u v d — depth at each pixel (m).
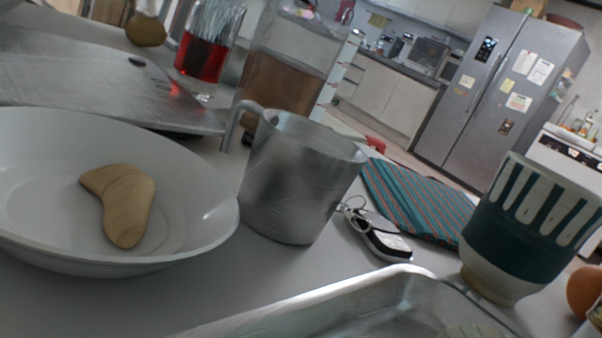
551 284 0.403
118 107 0.292
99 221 0.193
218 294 0.192
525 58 4.003
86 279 0.167
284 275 0.228
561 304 0.365
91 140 0.231
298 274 0.235
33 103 0.242
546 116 4.344
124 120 0.281
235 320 0.149
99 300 0.160
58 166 0.215
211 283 0.197
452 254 0.364
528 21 3.987
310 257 0.258
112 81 0.338
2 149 0.192
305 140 0.300
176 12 3.029
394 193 0.432
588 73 4.307
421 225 0.366
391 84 5.053
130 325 0.156
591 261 3.842
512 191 0.285
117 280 0.173
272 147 0.239
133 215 0.185
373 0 5.653
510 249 0.284
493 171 4.184
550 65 3.863
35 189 0.193
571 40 3.752
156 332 0.158
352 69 5.418
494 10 4.192
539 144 3.946
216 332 0.140
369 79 5.252
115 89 0.324
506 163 0.297
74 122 0.227
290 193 0.241
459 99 4.415
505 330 0.227
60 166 0.216
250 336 0.150
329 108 5.389
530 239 0.276
